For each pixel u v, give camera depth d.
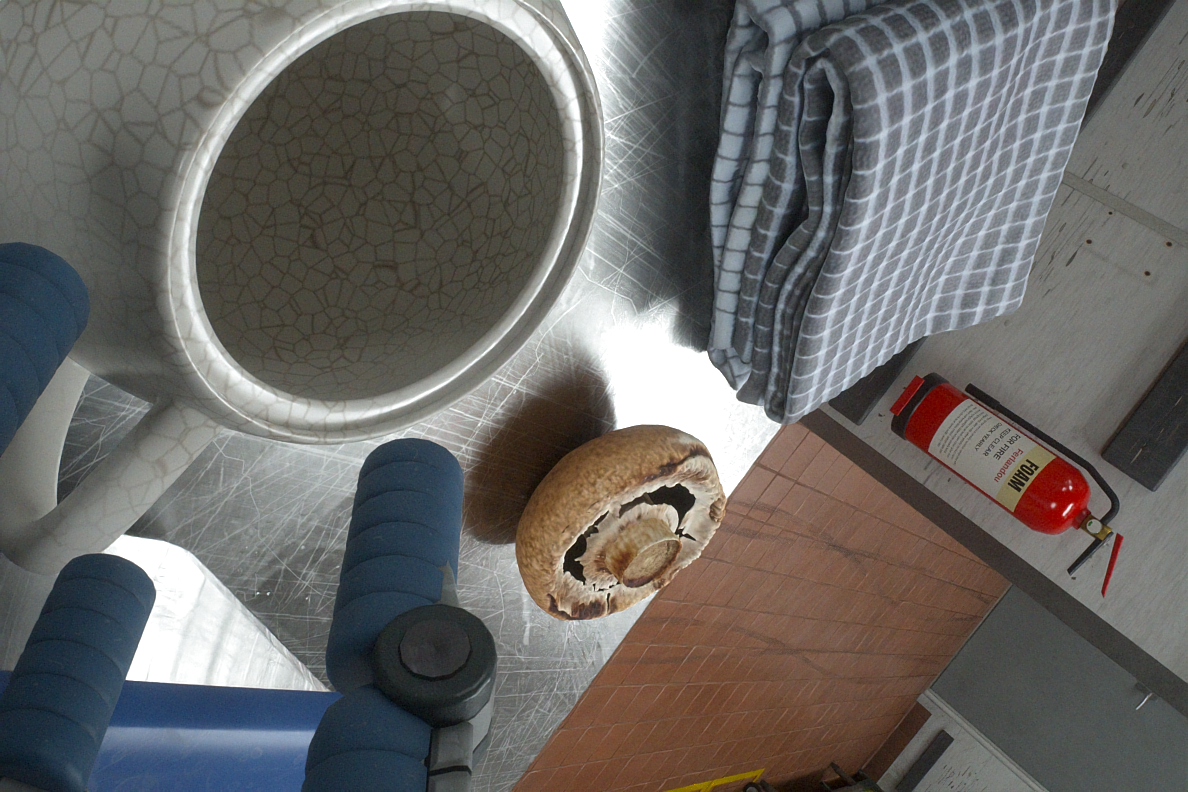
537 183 0.248
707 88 0.354
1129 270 2.066
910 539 4.372
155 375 0.179
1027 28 0.338
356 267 0.269
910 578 4.751
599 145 0.209
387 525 0.137
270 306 0.258
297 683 0.389
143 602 0.165
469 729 0.118
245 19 0.152
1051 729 6.329
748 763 4.670
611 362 0.409
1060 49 0.361
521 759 0.572
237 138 0.239
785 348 0.394
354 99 0.253
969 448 1.983
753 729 4.395
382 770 0.109
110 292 0.166
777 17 0.320
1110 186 2.124
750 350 0.407
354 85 0.251
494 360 0.226
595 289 0.375
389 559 0.132
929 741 6.583
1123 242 2.085
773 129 0.342
